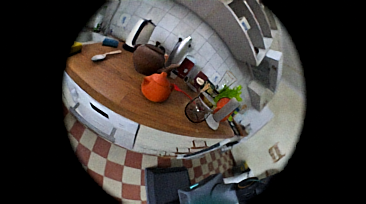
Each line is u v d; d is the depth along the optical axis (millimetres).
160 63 211
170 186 289
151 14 278
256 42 293
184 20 359
